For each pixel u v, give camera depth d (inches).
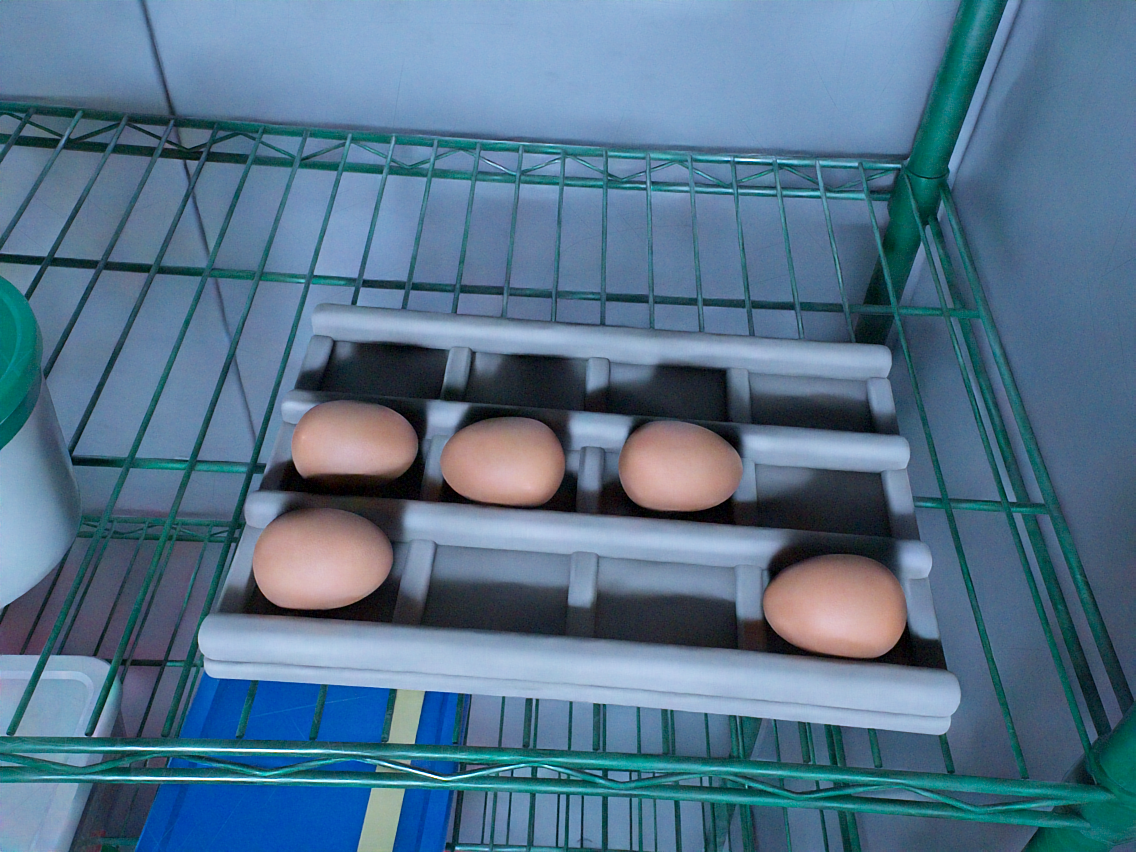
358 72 29.21
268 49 28.87
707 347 22.79
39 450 18.25
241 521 41.50
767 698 17.80
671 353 22.86
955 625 29.47
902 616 17.84
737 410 22.12
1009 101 28.06
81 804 30.20
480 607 18.94
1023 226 26.62
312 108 29.99
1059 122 25.19
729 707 18.06
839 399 22.87
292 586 17.74
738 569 19.45
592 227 32.45
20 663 32.44
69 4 28.29
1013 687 25.85
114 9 28.32
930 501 21.95
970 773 28.22
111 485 41.24
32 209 32.63
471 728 53.60
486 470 19.38
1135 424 21.13
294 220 32.56
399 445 19.66
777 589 18.09
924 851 31.36
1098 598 22.17
